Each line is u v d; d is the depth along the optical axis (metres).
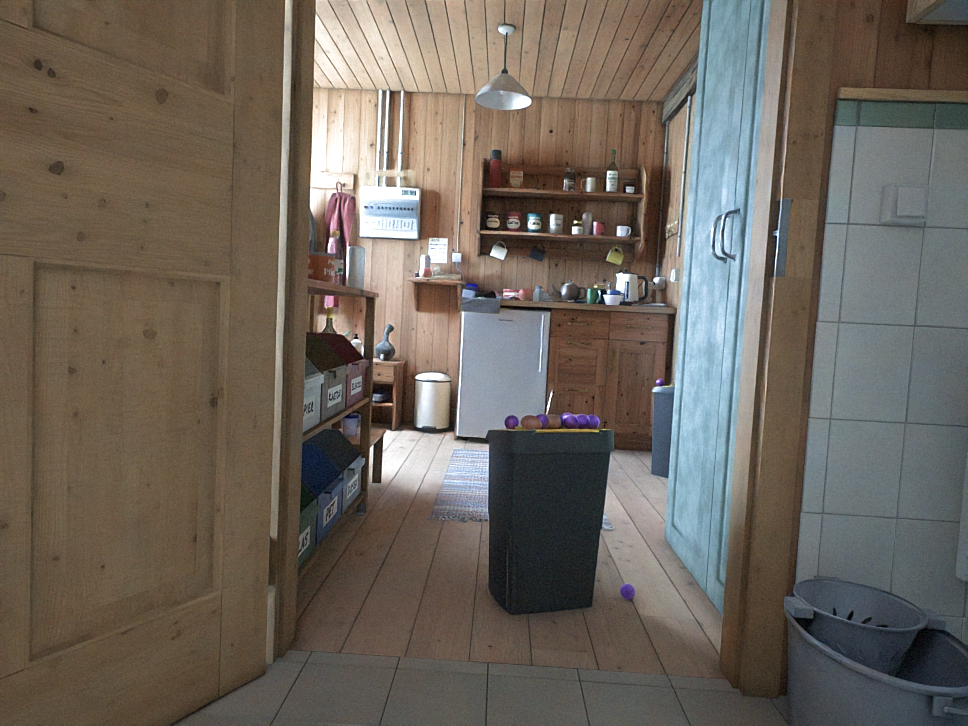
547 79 4.164
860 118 1.351
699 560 2.008
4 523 0.968
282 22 1.317
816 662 1.130
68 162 1.003
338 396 2.118
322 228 4.602
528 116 4.507
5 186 0.936
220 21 1.213
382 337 4.638
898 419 1.387
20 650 1.000
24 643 1.004
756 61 1.762
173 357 1.176
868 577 1.411
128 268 1.093
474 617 1.730
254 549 1.359
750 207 1.741
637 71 3.963
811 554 1.412
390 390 4.659
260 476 1.357
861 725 1.059
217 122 1.211
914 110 1.347
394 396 4.377
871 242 1.366
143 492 1.148
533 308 4.581
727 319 1.867
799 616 1.205
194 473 1.230
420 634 1.626
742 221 1.793
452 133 4.531
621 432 4.072
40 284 0.993
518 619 1.732
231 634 1.327
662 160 4.496
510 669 1.485
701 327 2.107
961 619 1.410
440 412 4.413
